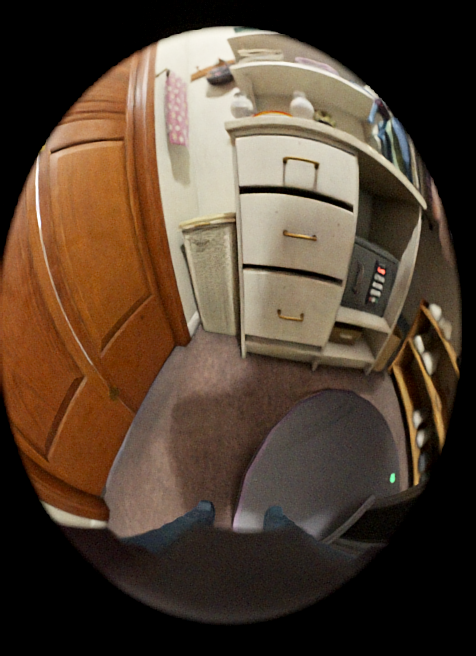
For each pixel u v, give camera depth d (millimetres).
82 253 228
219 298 747
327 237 313
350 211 253
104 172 195
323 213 281
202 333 920
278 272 452
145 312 574
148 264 549
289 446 233
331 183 220
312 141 172
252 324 588
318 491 147
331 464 175
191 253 644
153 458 406
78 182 114
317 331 494
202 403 592
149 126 221
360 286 394
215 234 559
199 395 621
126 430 443
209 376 691
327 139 150
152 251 538
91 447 238
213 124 429
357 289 377
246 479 203
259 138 222
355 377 533
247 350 771
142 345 569
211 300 770
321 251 343
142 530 170
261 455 234
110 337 397
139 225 446
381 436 146
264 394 595
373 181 187
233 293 713
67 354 207
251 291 509
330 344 588
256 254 430
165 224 518
